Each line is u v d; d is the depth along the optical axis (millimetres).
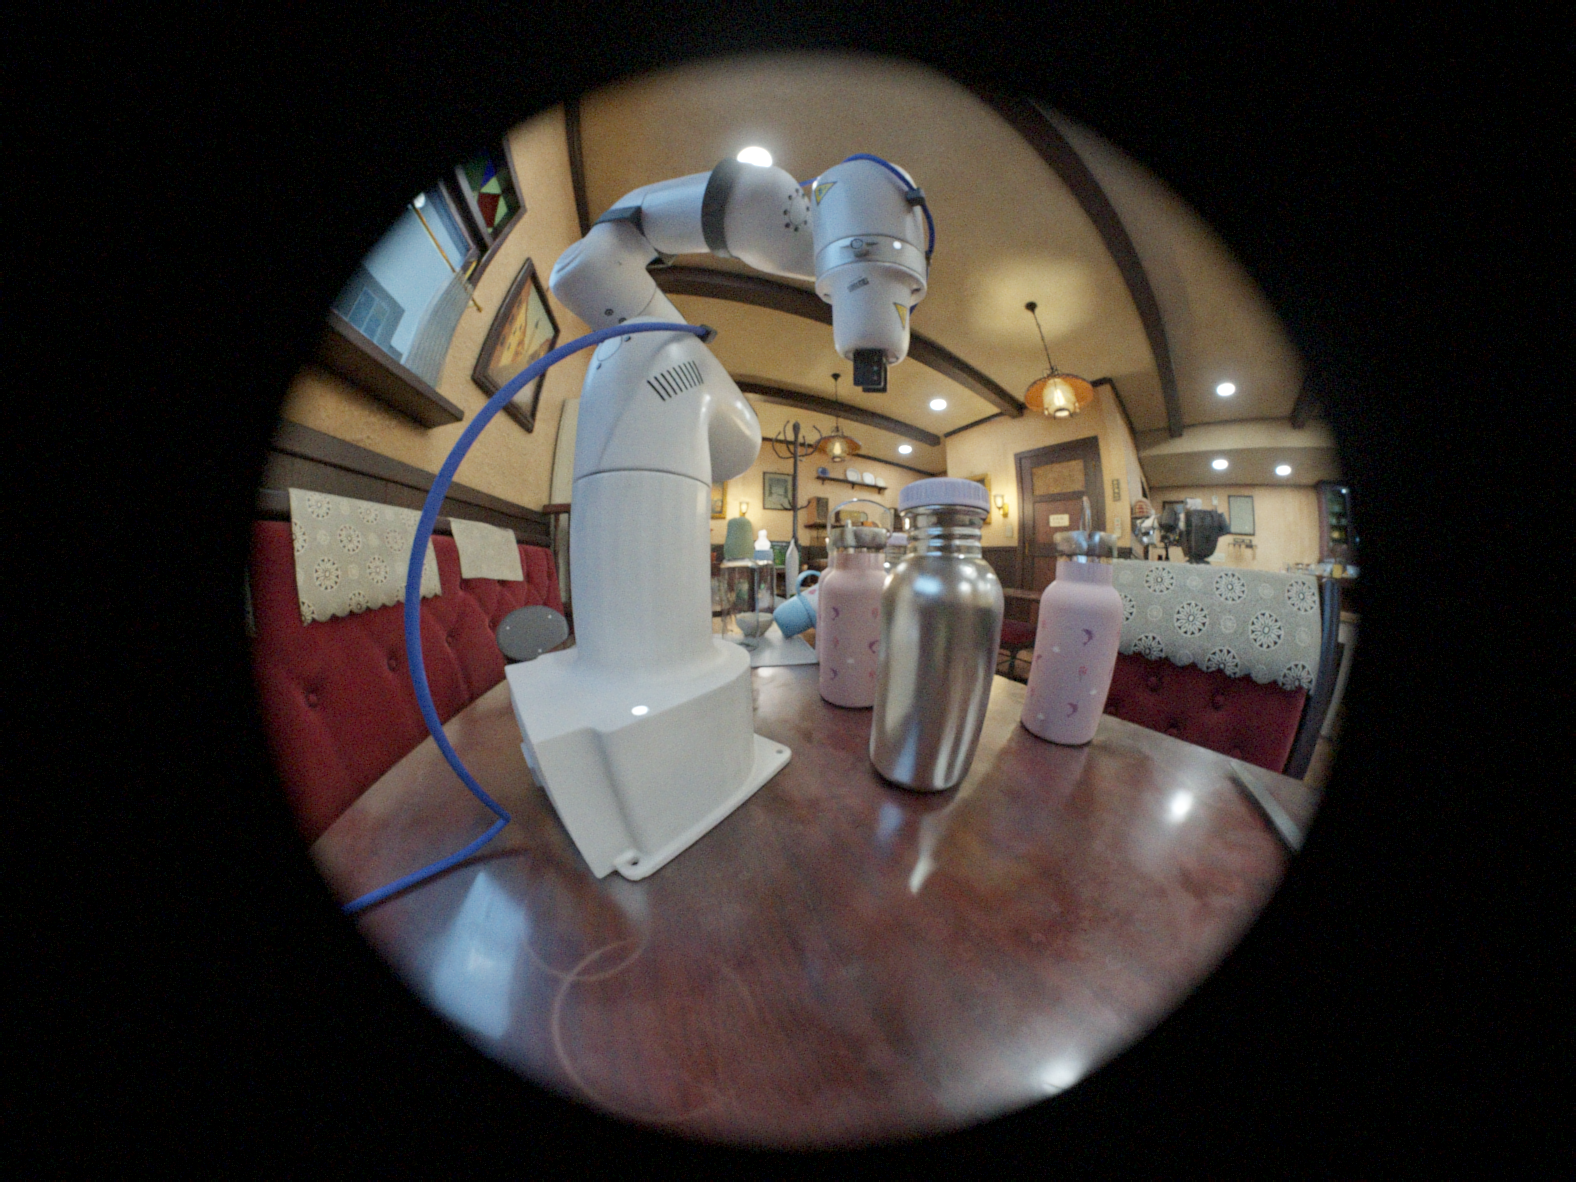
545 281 491
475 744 125
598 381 96
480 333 339
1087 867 61
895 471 4597
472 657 454
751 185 72
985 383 1914
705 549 146
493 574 593
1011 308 1056
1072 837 81
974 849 95
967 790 137
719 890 82
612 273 120
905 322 129
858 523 4118
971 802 126
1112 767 116
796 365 2096
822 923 69
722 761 127
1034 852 82
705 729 118
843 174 60
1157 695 227
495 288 288
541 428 915
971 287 998
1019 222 446
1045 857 77
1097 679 142
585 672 116
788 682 316
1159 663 232
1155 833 55
